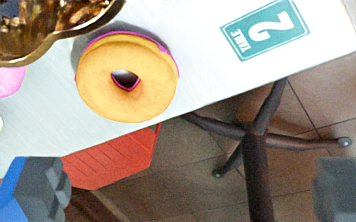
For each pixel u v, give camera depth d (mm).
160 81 352
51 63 430
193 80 386
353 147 1216
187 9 339
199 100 400
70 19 297
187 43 361
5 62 326
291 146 1194
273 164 1374
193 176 1550
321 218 84
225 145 1388
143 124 447
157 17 353
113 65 359
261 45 338
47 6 329
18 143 547
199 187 1582
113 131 471
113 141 916
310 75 1104
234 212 1617
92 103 399
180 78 389
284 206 1499
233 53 352
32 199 105
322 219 84
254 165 1117
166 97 363
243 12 324
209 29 344
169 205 1725
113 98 394
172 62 355
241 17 327
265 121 1157
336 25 305
